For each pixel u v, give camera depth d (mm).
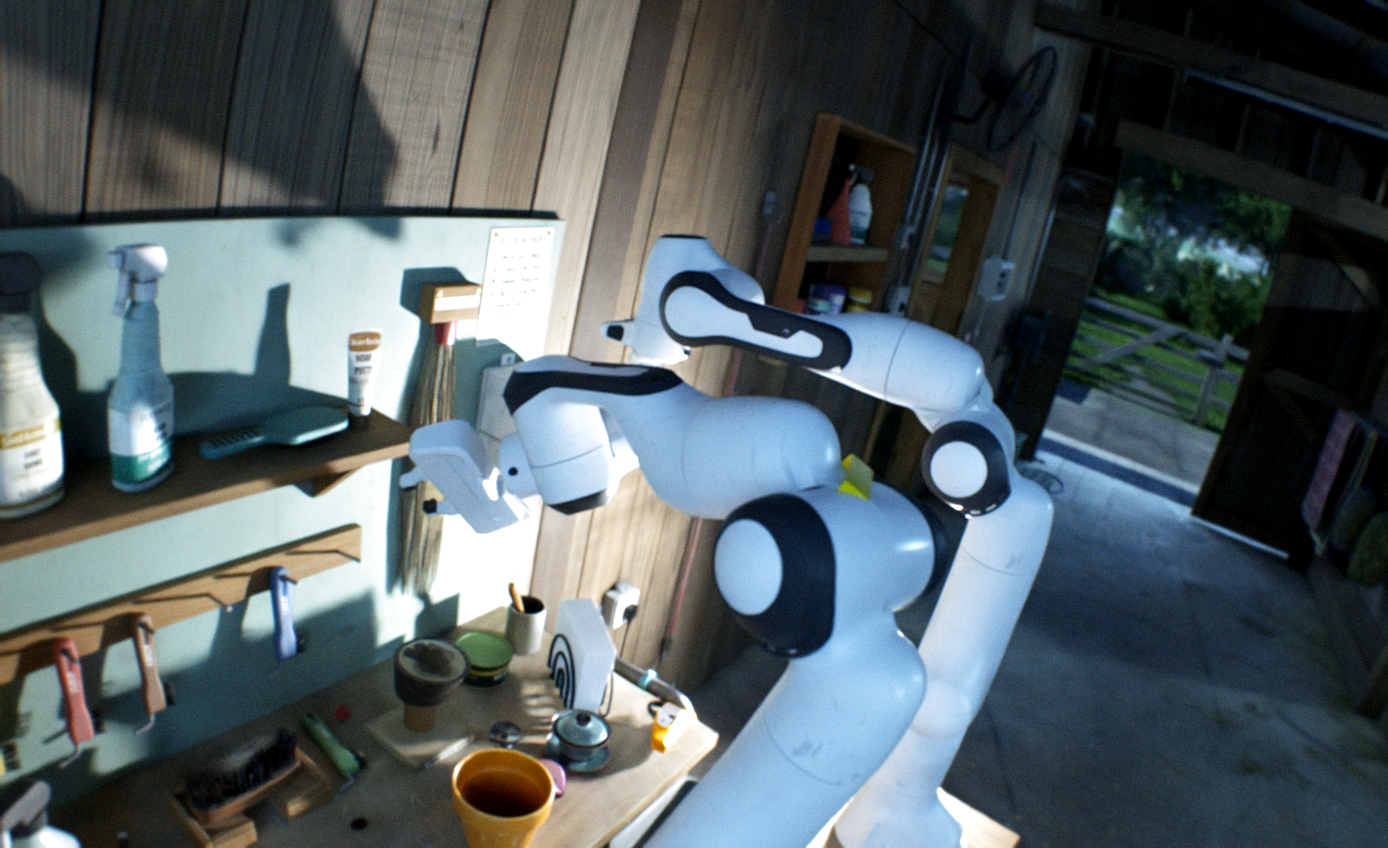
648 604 2332
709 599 2720
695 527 2368
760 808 627
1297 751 3142
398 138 1091
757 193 2039
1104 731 3150
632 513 2068
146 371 766
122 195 768
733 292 1082
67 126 679
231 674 1104
